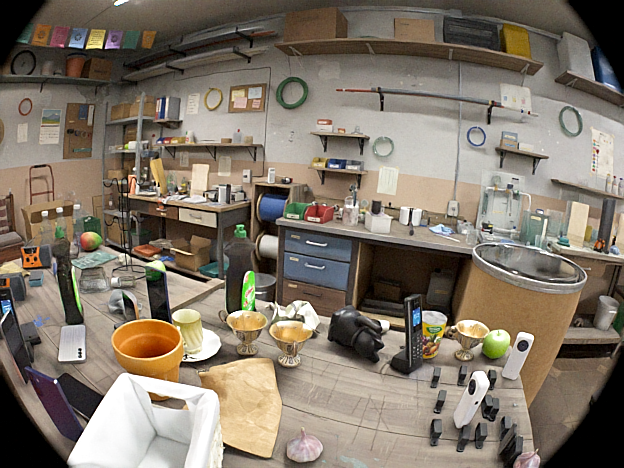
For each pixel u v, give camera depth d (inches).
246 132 109.52
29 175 88.78
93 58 102.69
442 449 15.32
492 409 17.56
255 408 19.79
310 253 79.13
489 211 76.41
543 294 31.57
